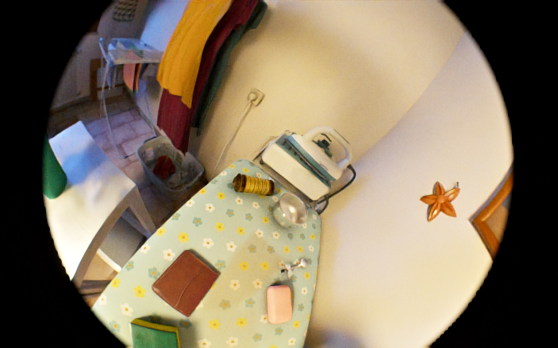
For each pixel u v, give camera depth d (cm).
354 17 31.3
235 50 56.3
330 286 29.0
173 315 7.4
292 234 34.0
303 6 34.9
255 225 29.6
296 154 47.0
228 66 62.2
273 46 51.6
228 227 25.2
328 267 36.2
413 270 13.6
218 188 30.4
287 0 34.0
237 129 81.4
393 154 44.1
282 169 47.5
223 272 18.0
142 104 98.2
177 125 67.4
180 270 13.3
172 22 45.7
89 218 7.9
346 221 46.4
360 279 23.6
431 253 12.2
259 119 74.4
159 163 86.6
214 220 24.4
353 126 61.3
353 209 47.7
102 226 10.2
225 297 14.6
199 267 15.7
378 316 11.3
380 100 50.0
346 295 22.5
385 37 31.5
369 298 17.0
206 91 64.7
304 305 19.6
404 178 32.8
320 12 35.0
